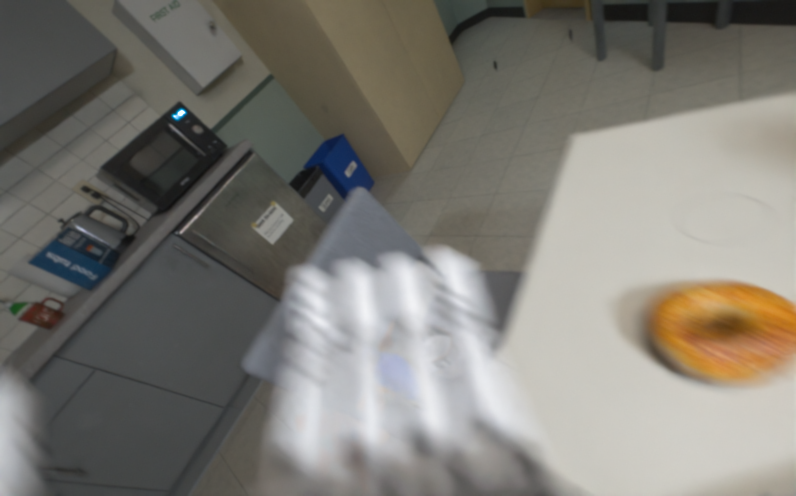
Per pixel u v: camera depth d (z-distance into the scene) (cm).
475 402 9.5
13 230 136.8
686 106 133.1
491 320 68.0
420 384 10.1
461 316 12.0
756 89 120.1
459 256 12.9
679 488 22.4
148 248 125.6
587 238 38.4
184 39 165.6
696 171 36.0
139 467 132.5
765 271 27.1
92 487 121.8
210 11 185.8
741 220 30.5
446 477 7.4
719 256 29.7
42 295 144.7
